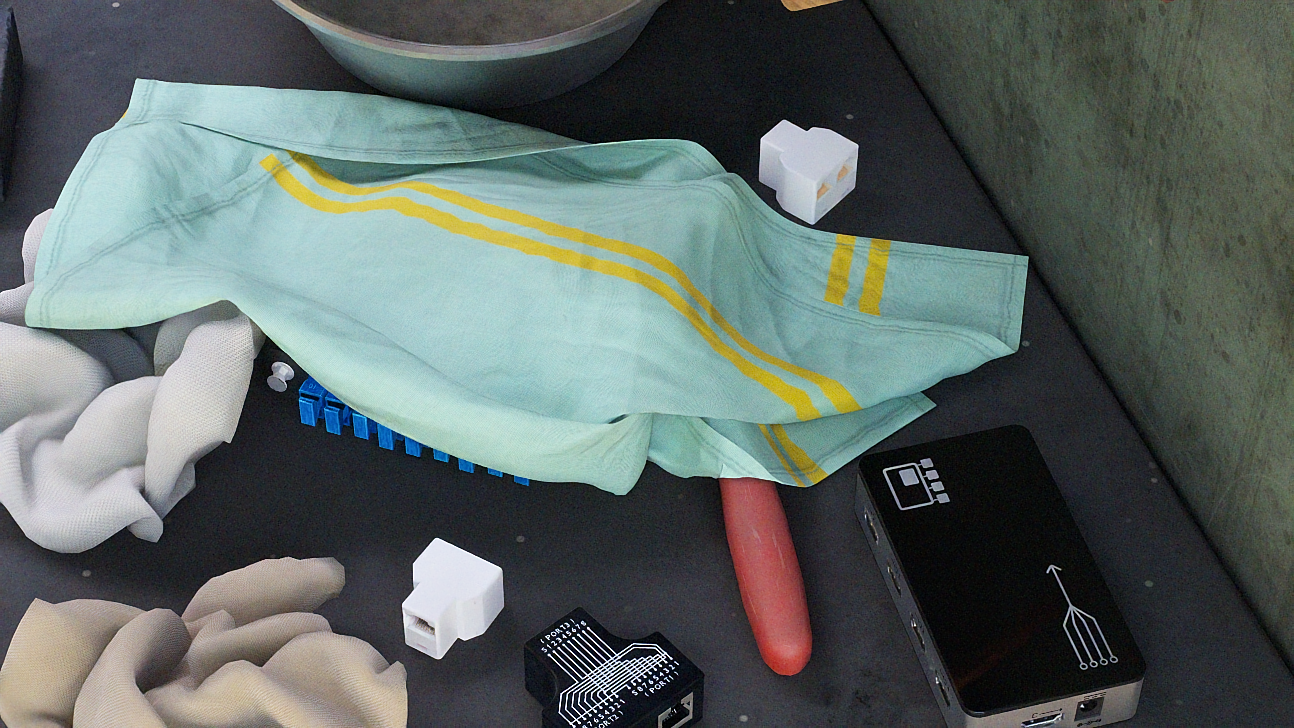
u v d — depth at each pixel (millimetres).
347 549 981
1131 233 997
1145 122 963
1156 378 1007
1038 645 921
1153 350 1003
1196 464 992
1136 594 969
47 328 1026
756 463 975
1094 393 1035
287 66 1161
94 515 962
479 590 940
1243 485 959
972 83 1109
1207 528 996
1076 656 917
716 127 1136
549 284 1013
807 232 1091
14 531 986
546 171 1096
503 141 1096
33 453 988
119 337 1028
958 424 1024
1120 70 972
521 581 971
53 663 902
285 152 1100
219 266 1034
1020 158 1080
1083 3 988
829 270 1077
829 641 954
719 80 1156
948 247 1086
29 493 982
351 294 1031
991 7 1071
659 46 1171
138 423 973
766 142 1095
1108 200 1009
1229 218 919
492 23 1178
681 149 1092
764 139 1096
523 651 950
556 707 903
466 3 1187
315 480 1003
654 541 984
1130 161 983
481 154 1090
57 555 978
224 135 1098
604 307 998
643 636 955
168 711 876
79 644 904
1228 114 901
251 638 901
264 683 870
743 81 1156
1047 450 1015
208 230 1055
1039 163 1063
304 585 935
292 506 995
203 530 987
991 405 1030
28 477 986
